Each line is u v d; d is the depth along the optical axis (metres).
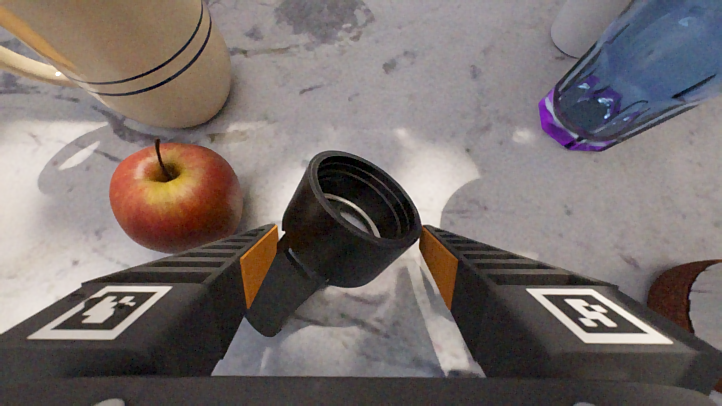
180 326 0.059
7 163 0.187
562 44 0.199
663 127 0.182
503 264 0.086
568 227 0.163
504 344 0.063
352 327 0.149
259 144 0.186
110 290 0.067
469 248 0.102
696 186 0.168
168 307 0.061
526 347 0.055
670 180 0.170
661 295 0.139
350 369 0.143
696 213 0.163
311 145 0.185
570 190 0.170
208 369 0.070
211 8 0.228
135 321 0.056
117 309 0.058
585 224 0.163
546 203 0.168
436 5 0.222
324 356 0.145
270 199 0.173
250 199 0.174
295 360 0.145
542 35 0.209
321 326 0.150
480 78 0.198
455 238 0.111
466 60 0.203
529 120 0.186
